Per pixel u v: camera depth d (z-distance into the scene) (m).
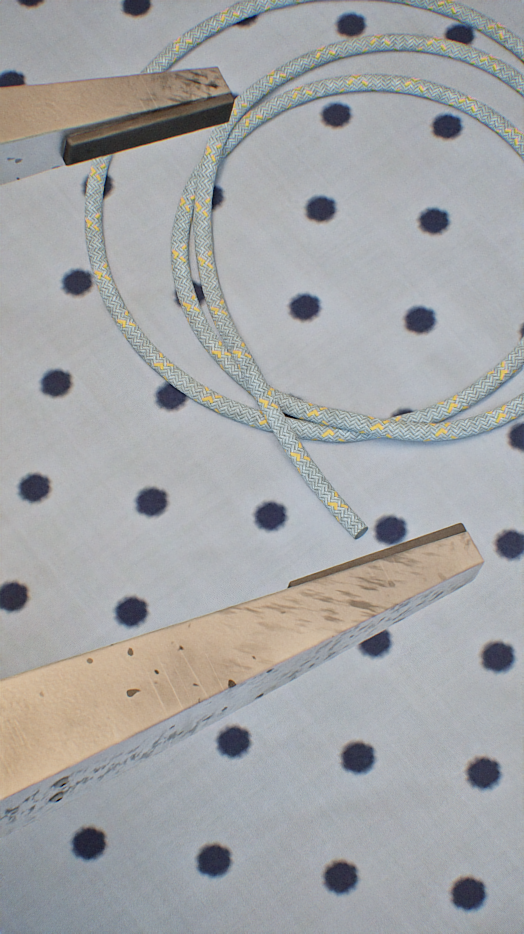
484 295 0.727
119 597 0.692
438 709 0.673
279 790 0.666
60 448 0.712
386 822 0.660
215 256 0.737
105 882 0.657
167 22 0.774
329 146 0.752
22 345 0.727
